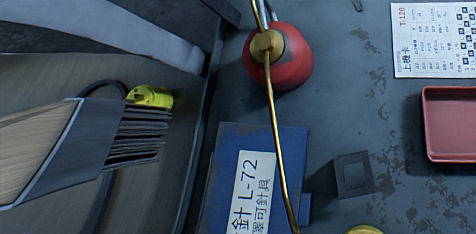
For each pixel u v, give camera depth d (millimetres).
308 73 425
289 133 392
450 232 366
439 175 387
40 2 228
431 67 432
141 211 418
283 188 261
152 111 202
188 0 1448
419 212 375
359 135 410
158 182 428
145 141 198
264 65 326
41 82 490
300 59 372
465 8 459
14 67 502
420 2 469
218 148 391
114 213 421
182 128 450
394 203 380
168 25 1410
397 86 428
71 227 422
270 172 377
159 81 477
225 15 427
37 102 480
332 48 453
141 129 196
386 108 419
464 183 382
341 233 373
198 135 405
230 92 441
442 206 375
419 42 445
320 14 473
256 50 353
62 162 157
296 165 379
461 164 390
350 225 375
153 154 206
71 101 159
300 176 374
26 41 1428
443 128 403
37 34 1437
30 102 481
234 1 491
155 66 486
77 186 436
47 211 431
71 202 431
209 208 369
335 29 463
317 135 413
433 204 377
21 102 482
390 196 383
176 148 441
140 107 197
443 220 370
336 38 458
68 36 1424
